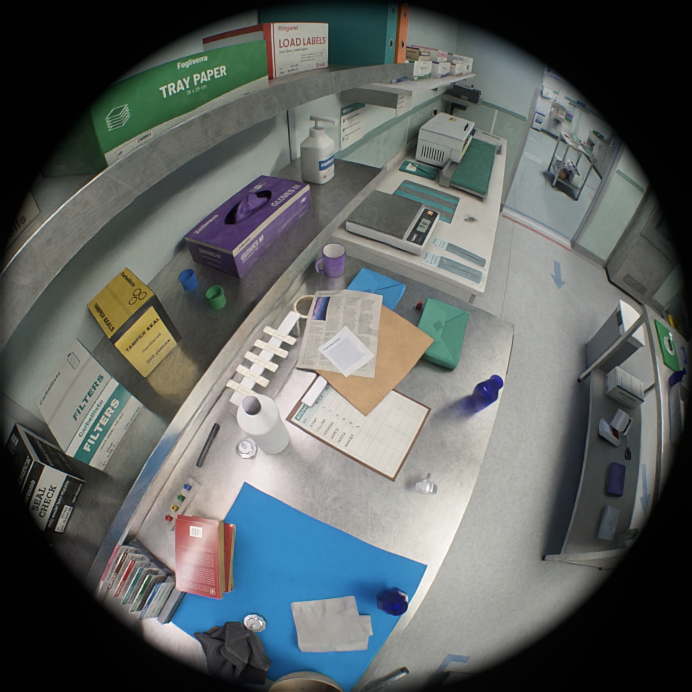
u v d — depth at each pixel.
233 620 0.512
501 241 2.652
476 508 1.462
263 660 0.423
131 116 0.137
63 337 0.373
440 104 2.020
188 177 0.501
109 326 0.337
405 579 0.591
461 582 1.236
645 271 2.031
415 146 1.823
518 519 1.403
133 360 0.382
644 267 2.013
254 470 0.734
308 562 0.616
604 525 1.093
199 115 0.174
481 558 1.302
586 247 2.600
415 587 0.578
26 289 0.110
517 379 1.882
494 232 1.302
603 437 1.431
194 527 0.549
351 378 0.866
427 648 1.018
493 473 1.564
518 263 2.497
